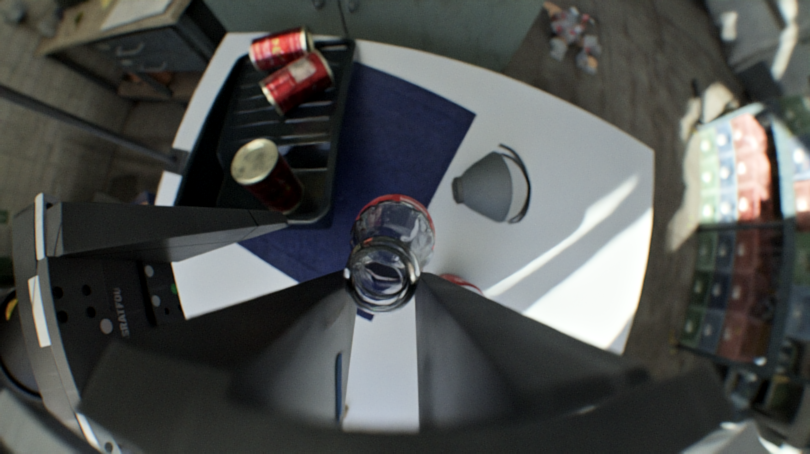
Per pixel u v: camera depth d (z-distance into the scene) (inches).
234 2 18.77
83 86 33.48
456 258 16.78
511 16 15.84
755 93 50.65
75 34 16.69
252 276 16.69
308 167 16.74
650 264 48.93
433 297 2.56
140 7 16.02
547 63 51.24
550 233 16.87
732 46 48.09
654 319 48.24
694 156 50.54
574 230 16.89
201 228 3.37
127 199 49.44
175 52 24.03
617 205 17.00
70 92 30.53
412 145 16.97
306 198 16.16
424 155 16.94
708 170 47.01
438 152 16.96
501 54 20.66
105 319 2.16
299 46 14.74
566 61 51.36
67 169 36.42
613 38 52.16
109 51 21.81
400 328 16.56
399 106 17.11
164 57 25.00
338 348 2.64
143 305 3.14
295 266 16.58
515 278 16.73
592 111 50.69
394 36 22.37
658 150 50.42
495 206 13.67
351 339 3.64
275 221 4.57
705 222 48.97
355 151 16.95
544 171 17.08
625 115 50.78
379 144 16.97
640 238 16.87
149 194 43.87
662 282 48.71
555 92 50.83
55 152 31.70
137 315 2.92
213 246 4.37
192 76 42.85
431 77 17.39
